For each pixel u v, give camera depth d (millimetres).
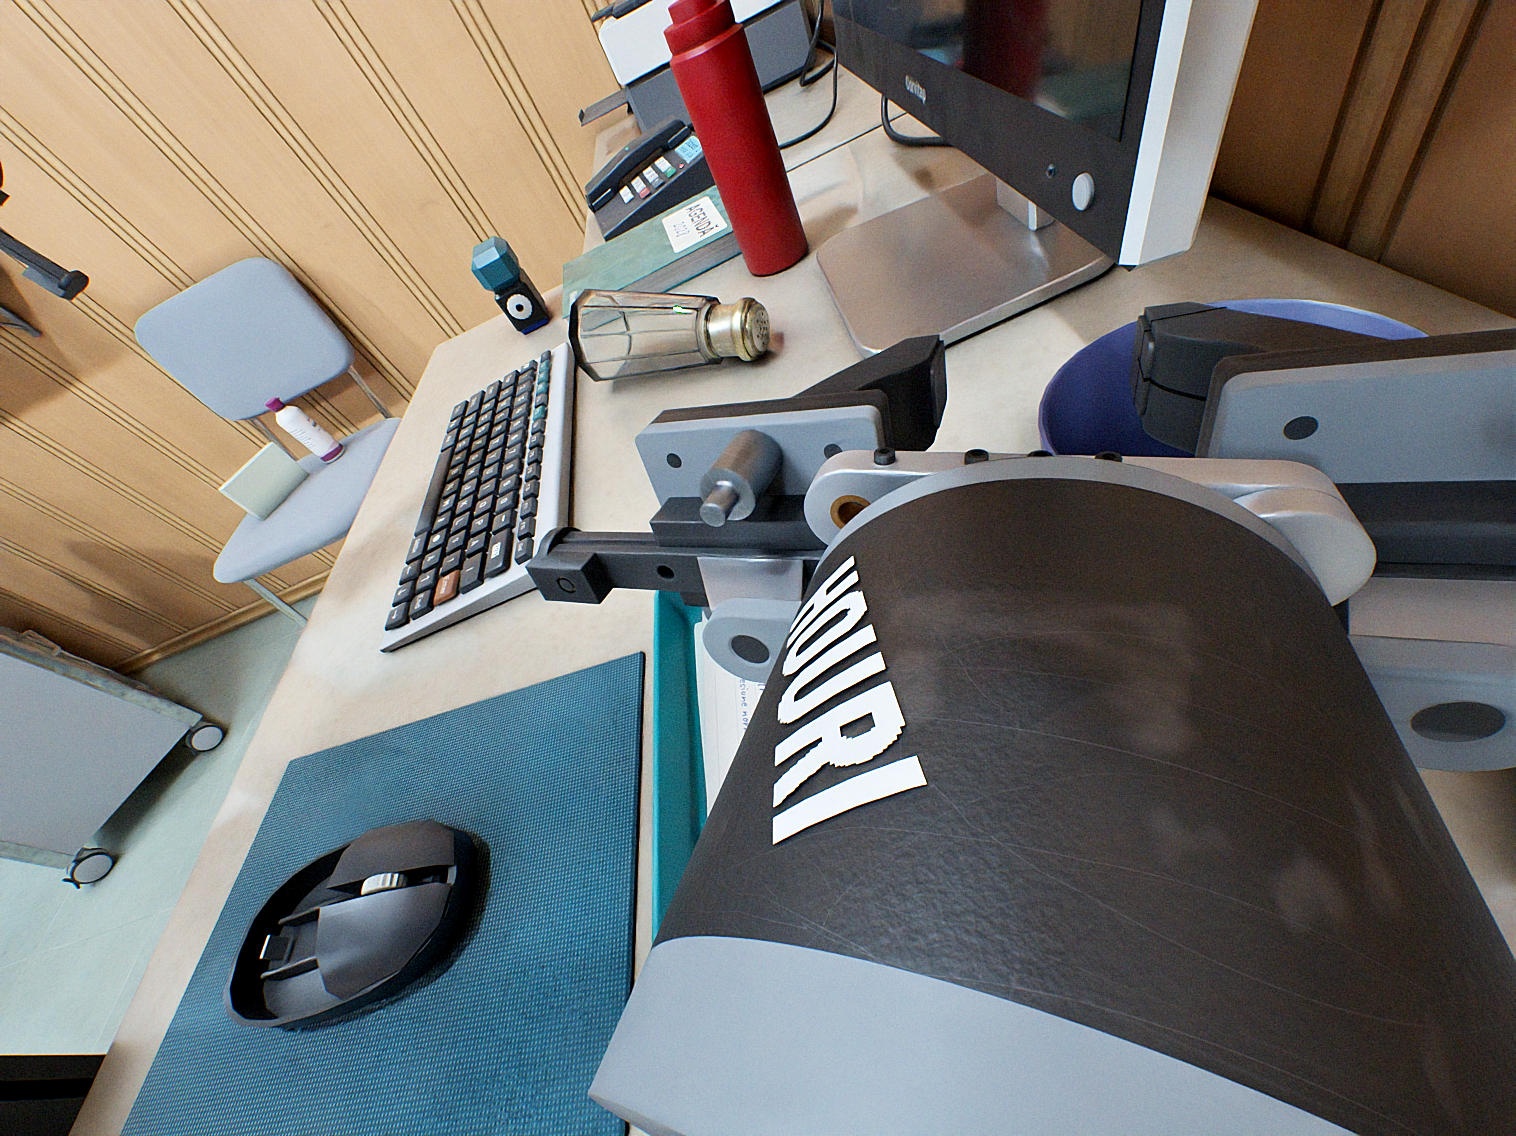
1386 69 247
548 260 1385
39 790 1366
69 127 1089
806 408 92
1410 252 265
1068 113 195
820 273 462
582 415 458
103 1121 232
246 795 322
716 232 540
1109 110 175
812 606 59
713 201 598
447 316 1436
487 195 1273
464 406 525
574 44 1124
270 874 276
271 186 1200
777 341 421
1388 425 63
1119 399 180
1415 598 61
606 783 241
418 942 208
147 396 1452
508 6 1073
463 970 214
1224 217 328
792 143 688
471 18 1076
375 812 277
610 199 756
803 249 487
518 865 233
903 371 127
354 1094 201
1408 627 58
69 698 1395
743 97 402
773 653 83
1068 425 176
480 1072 191
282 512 1321
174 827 1495
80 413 1454
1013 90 226
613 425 431
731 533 97
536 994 200
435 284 1381
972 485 55
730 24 382
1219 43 149
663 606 263
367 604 400
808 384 373
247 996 228
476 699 304
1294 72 284
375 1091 199
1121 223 185
